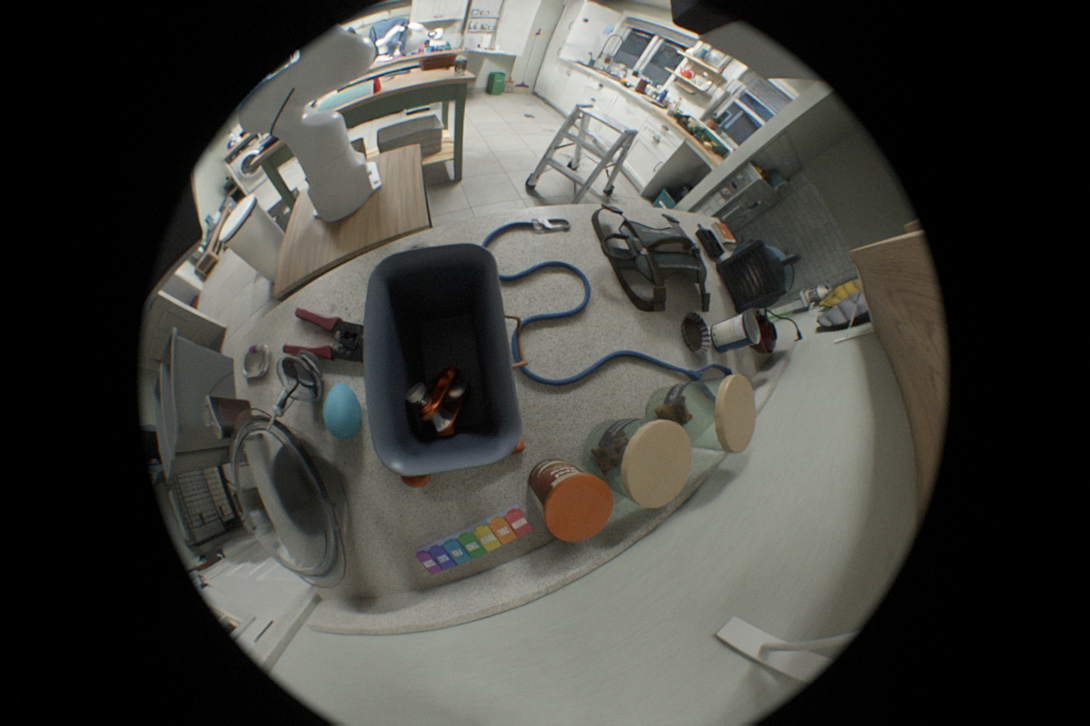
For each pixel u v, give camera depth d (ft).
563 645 0.421
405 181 1.115
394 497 0.867
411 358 0.821
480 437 0.753
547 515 0.690
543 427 1.106
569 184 5.226
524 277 1.191
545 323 1.183
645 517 0.914
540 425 1.103
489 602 0.668
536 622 0.561
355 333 0.886
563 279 1.251
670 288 1.486
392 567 0.779
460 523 0.932
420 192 1.135
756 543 0.451
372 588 0.701
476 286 0.820
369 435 0.880
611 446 0.883
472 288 0.851
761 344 1.532
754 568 0.365
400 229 1.074
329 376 0.851
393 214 1.070
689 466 0.819
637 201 5.889
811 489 0.431
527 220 1.256
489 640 0.487
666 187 5.707
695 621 0.323
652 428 0.788
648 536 0.844
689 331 1.466
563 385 1.161
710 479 0.980
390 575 0.762
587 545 0.896
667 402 1.087
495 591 0.737
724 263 1.562
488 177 4.599
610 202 5.503
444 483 0.946
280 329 0.760
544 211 1.302
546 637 0.474
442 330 1.034
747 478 0.794
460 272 0.746
